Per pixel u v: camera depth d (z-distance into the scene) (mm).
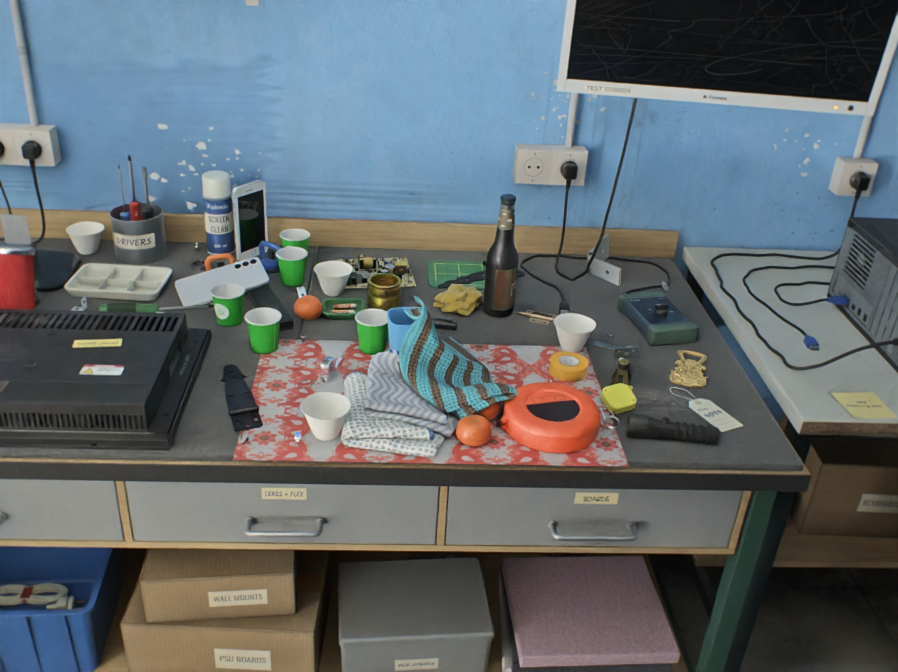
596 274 1887
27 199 1905
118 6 1722
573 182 1894
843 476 1943
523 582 1786
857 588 2248
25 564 1802
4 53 1756
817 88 1410
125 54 1767
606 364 1570
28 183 1888
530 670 1656
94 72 1781
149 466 1277
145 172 1771
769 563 1618
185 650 1586
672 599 2181
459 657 1633
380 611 1638
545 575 1807
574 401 1391
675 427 1362
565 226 1988
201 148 1865
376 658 1609
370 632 1594
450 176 1919
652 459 1332
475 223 1960
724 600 1522
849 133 1909
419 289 1791
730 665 1749
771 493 1407
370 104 1836
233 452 1293
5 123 1823
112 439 1275
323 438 1318
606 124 1877
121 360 1370
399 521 1409
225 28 1750
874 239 1639
